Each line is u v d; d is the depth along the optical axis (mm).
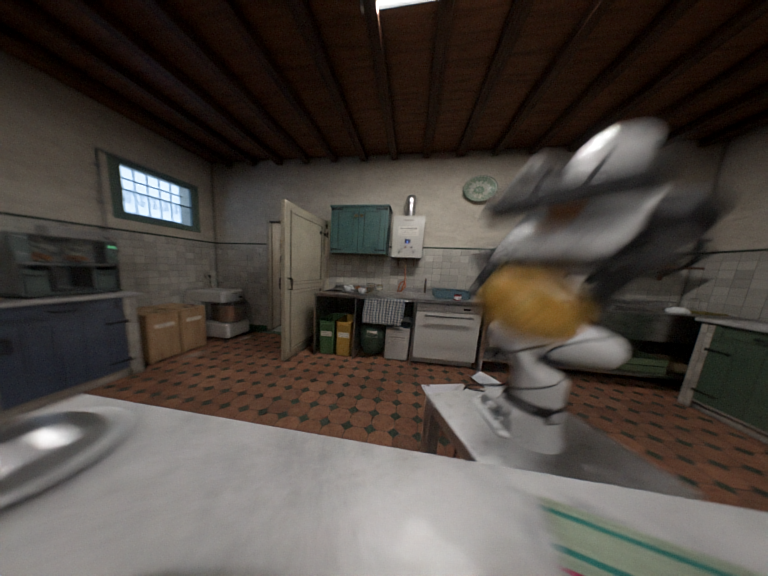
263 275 2859
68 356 1355
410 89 1517
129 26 1179
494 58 1230
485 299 182
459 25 1112
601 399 1614
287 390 1569
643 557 219
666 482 420
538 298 156
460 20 1090
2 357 1133
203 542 218
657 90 1384
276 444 340
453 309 1938
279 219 2706
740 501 900
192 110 1815
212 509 247
